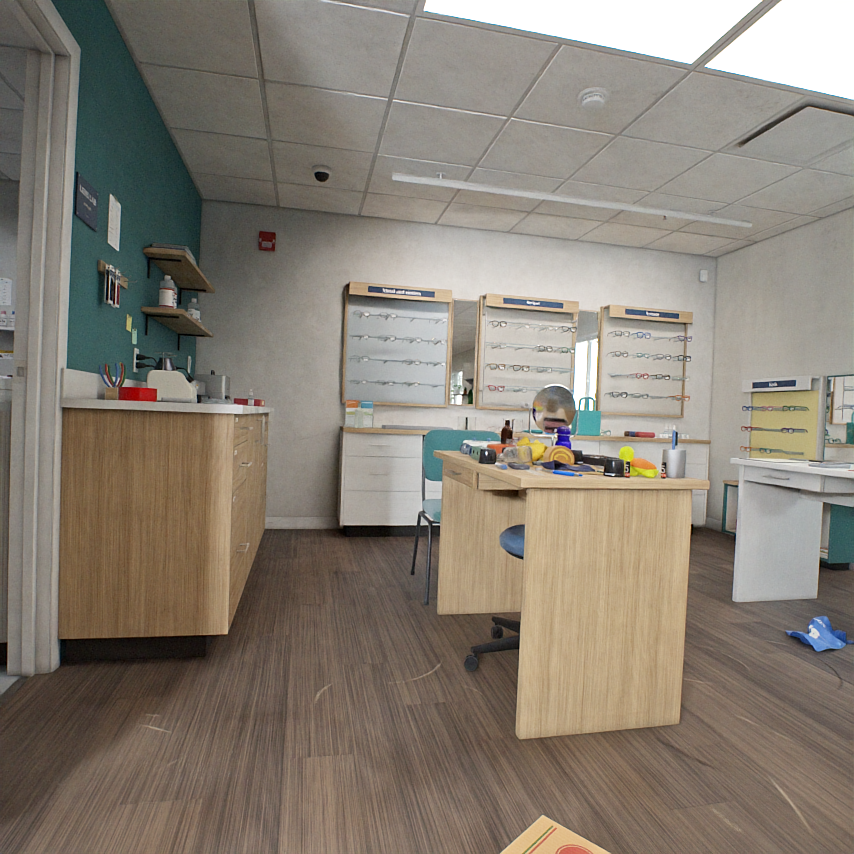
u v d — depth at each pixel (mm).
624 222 4311
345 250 4397
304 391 4359
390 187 3831
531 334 4708
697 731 1672
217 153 3399
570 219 4302
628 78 2487
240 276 4240
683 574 1700
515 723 1688
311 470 4385
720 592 3105
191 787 1335
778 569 2986
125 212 2482
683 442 4608
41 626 1855
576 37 2237
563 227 4488
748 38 2184
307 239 4335
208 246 4187
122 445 1932
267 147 3300
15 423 1814
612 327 4861
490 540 2643
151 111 2793
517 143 3139
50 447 1848
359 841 1189
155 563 1963
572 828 1251
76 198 1945
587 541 1631
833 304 3914
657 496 1675
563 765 1486
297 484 4365
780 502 2977
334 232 4376
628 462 1657
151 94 2753
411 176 3505
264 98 2782
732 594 3074
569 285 4794
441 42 2301
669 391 4992
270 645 2181
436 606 2714
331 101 2781
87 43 1973
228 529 2012
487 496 2635
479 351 4605
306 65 2491
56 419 1857
